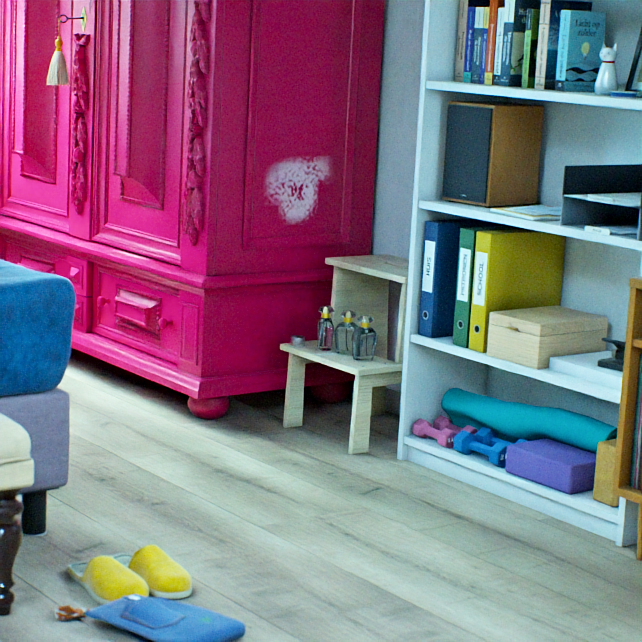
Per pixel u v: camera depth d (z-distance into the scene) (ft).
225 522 12.338
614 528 12.369
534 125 13.771
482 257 13.377
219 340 15.208
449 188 13.825
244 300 15.300
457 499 13.256
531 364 12.973
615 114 13.305
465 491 13.498
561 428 13.306
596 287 13.622
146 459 13.966
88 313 16.958
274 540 11.972
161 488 13.136
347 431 15.280
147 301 16.045
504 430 13.792
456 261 14.018
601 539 12.398
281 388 15.617
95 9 16.357
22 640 9.837
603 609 10.886
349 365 14.403
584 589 11.260
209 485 13.289
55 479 11.667
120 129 15.766
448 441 13.939
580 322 13.150
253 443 14.674
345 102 15.601
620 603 11.018
